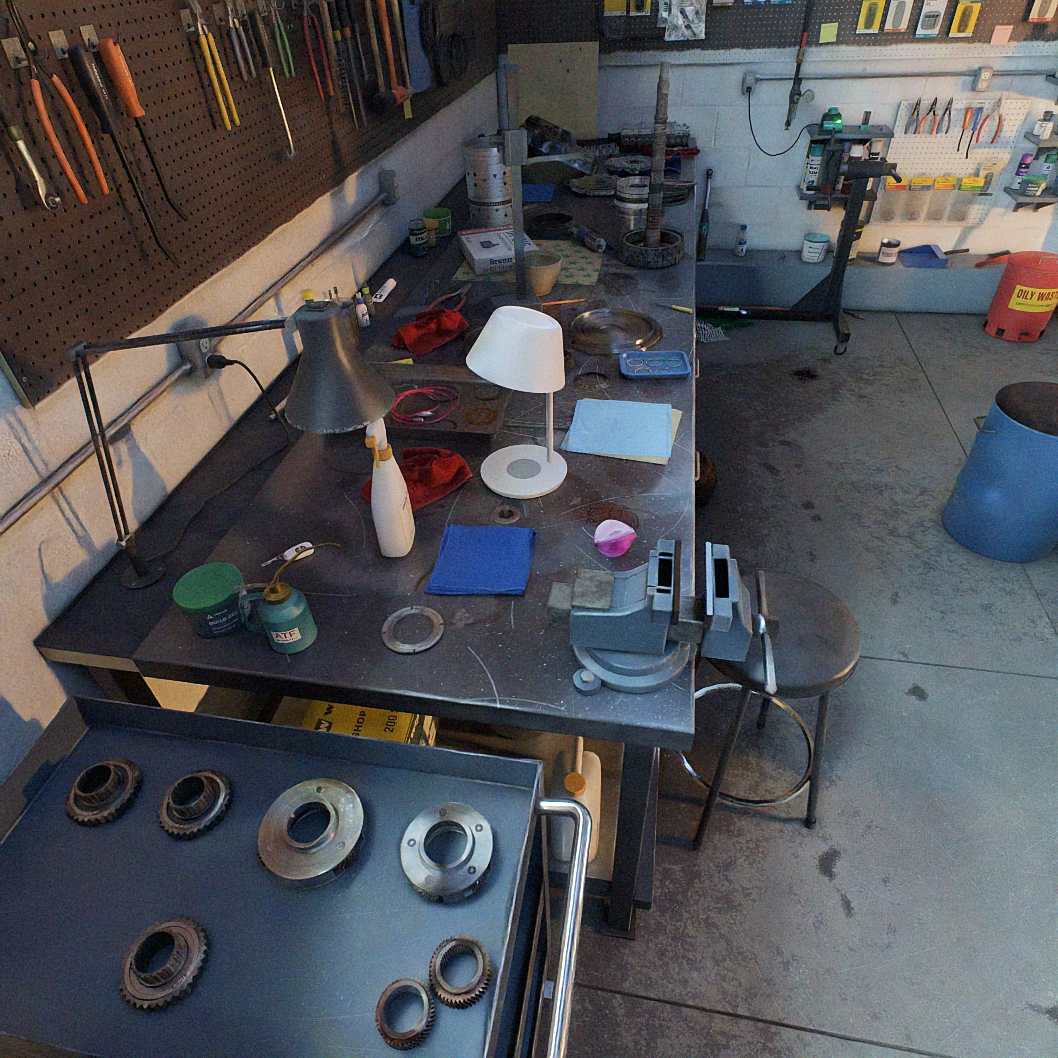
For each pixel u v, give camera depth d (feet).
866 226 13.214
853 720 6.625
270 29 5.581
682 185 10.024
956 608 7.632
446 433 5.308
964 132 11.937
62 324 3.887
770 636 3.431
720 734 6.571
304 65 6.147
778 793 6.103
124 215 4.259
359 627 3.960
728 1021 4.853
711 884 5.549
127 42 4.163
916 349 12.186
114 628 4.047
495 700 3.543
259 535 4.617
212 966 2.851
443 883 2.966
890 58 11.473
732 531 8.751
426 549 4.442
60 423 4.013
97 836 3.293
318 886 3.067
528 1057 4.373
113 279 4.218
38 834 3.313
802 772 6.244
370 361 6.465
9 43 3.428
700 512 9.060
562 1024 2.466
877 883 5.502
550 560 4.315
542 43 12.181
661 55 12.013
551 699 3.534
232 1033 2.672
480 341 4.269
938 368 11.648
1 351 3.550
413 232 8.341
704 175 13.152
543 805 3.129
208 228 5.047
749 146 12.713
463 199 10.358
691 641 3.530
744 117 12.434
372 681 3.667
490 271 7.966
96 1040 2.673
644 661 3.528
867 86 11.823
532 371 4.176
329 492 4.947
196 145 4.842
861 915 5.331
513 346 4.128
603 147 11.969
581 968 5.138
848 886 5.494
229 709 5.984
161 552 4.488
